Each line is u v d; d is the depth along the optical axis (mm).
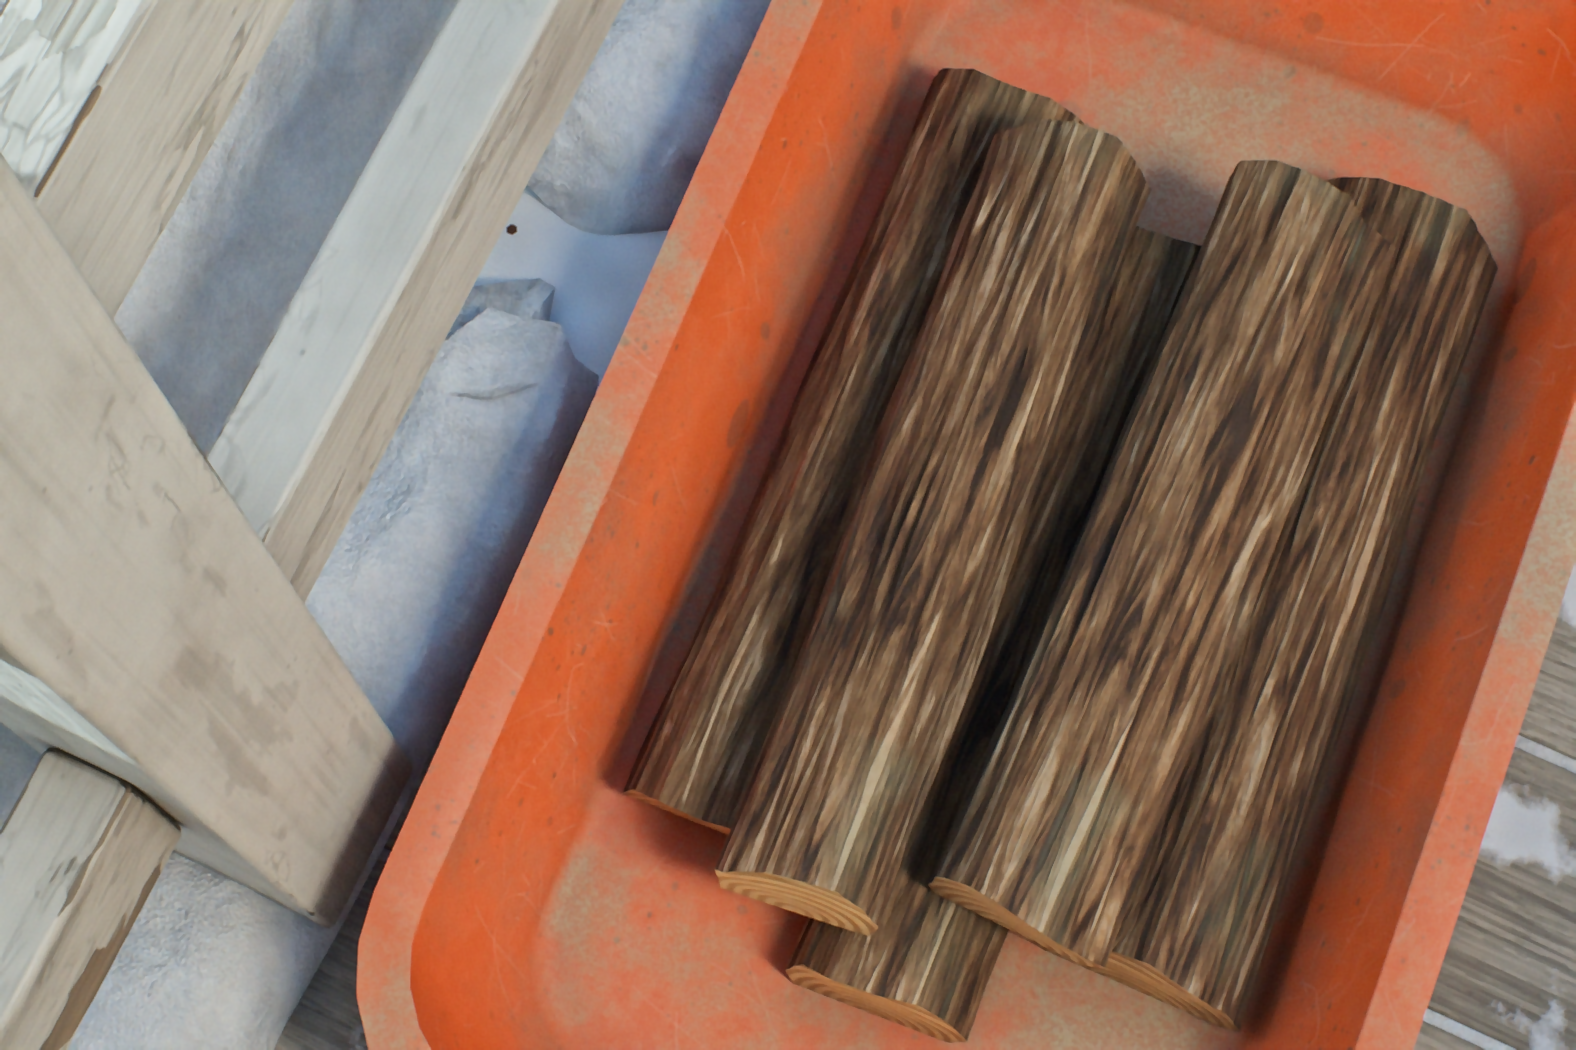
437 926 1194
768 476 1310
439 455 1310
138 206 787
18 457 717
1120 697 1202
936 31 1414
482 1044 1204
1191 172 1392
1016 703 1220
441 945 1199
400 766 1278
